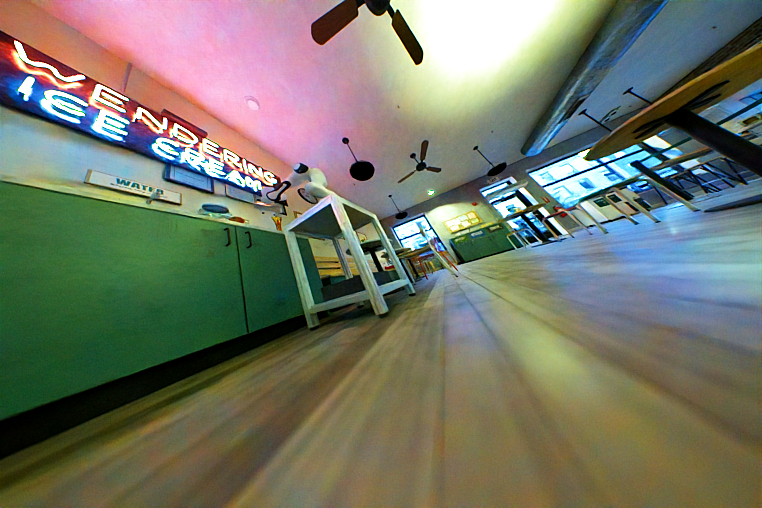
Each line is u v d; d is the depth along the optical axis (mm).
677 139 3582
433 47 1765
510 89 2495
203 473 143
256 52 1456
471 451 101
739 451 72
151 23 1190
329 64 1664
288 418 183
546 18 1799
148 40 1252
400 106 2274
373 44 1615
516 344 196
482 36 1793
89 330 402
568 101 2651
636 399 103
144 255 541
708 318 151
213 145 1568
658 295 212
